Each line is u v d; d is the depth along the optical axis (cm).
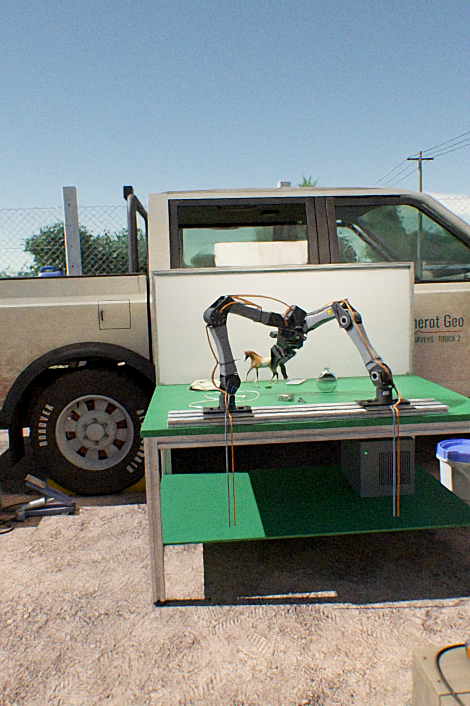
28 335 329.4
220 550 271.7
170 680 183.3
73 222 554.9
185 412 231.5
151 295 334.1
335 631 206.2
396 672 183.4
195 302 307.0
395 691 174.9
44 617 220.5
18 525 307.0
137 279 334.3
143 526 301.3
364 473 267.5
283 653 194.9
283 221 491.1
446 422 226.1
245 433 220.7
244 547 273.9
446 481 328.5
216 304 225.1
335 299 312.3
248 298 308.9
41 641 205.4
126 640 204.8
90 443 346.2
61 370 461.5
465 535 278.3
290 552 267.3
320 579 242.5
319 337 314.0
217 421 220.2
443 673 95.2
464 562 252.3
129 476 344.8
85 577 250.0
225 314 219.5
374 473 267.9
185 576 248.6
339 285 311.6
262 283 308.5
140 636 206.9
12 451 342.3
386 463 267.8
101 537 289.6
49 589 240.8
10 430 340.4
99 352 329.3
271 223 495.0
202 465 398.4
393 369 319.0
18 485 369.2
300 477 298.7
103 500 339.2
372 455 266.8
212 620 215.4
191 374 311.1
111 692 178.5
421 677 97.9
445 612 215.3
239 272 307.0
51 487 347.3
